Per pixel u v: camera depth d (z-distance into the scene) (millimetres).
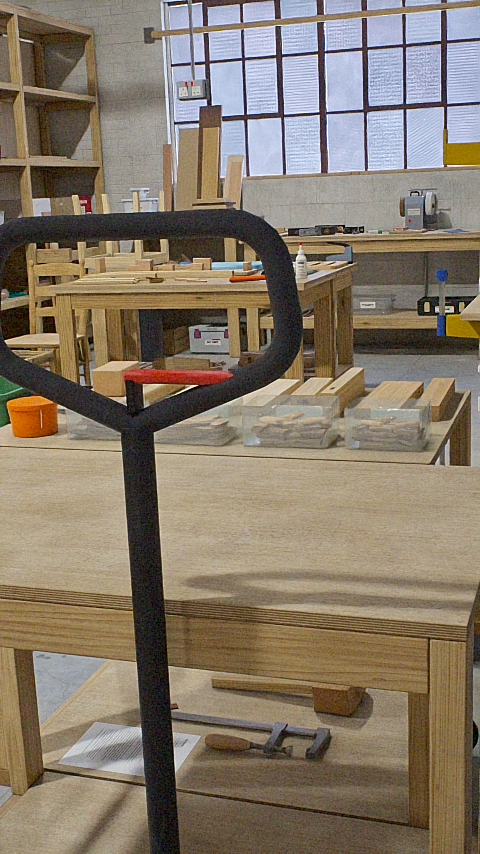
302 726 2121
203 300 5251
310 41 8083
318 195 8232
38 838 1786
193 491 1533
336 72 8072
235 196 8340
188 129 8526
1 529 1394
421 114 7941
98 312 6230
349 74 8045
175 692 2290
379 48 7912
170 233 993
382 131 8061
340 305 6214
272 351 986
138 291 5322
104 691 2309
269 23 8011
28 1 8640
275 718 2158
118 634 1161
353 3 7918
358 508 1417
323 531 1329
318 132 8219
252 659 1114
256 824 1799
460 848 1085
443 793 1078
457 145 2503
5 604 1201
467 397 2118
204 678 2351
